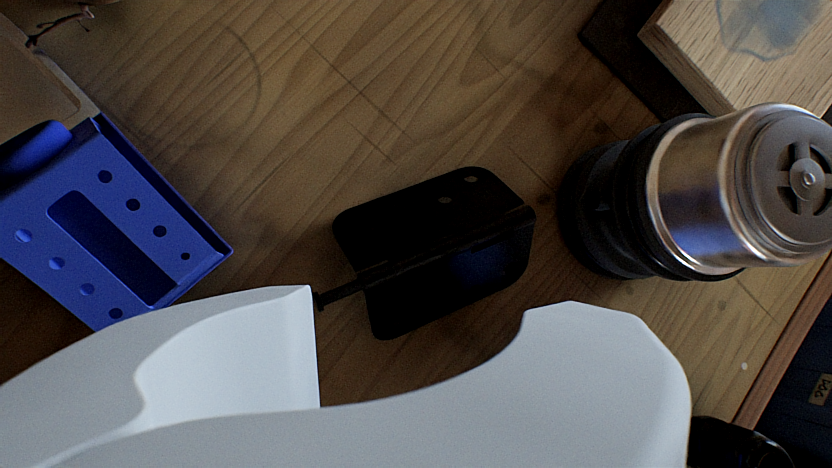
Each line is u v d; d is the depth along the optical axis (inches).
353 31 11.48
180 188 10.18
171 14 10.40
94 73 9.90
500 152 12.30
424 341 11.37
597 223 11.73
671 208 9.50
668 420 2.17
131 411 2.33
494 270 11.22
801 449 52.27
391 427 2.15
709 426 12.36
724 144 8.54
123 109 10.00
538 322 3.52
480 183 11.38
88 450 2.12
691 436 12.58
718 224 8.68
